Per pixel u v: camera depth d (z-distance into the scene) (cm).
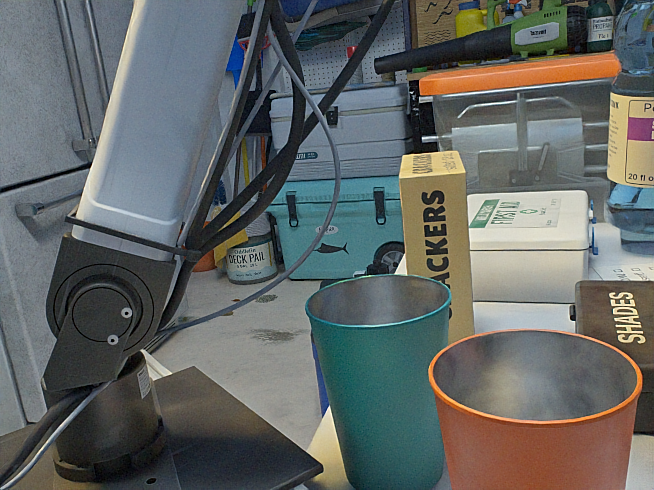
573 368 31.1
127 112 34.7
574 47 279.6
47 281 189.7
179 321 285.1
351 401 37.2
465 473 27.2
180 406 48.1
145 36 34.0
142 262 35.8
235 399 48.2
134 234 35.4
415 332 35.2
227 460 40.6
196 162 37.3
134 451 39.2
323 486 41.2
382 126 289.2
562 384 31.6
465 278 50.8
